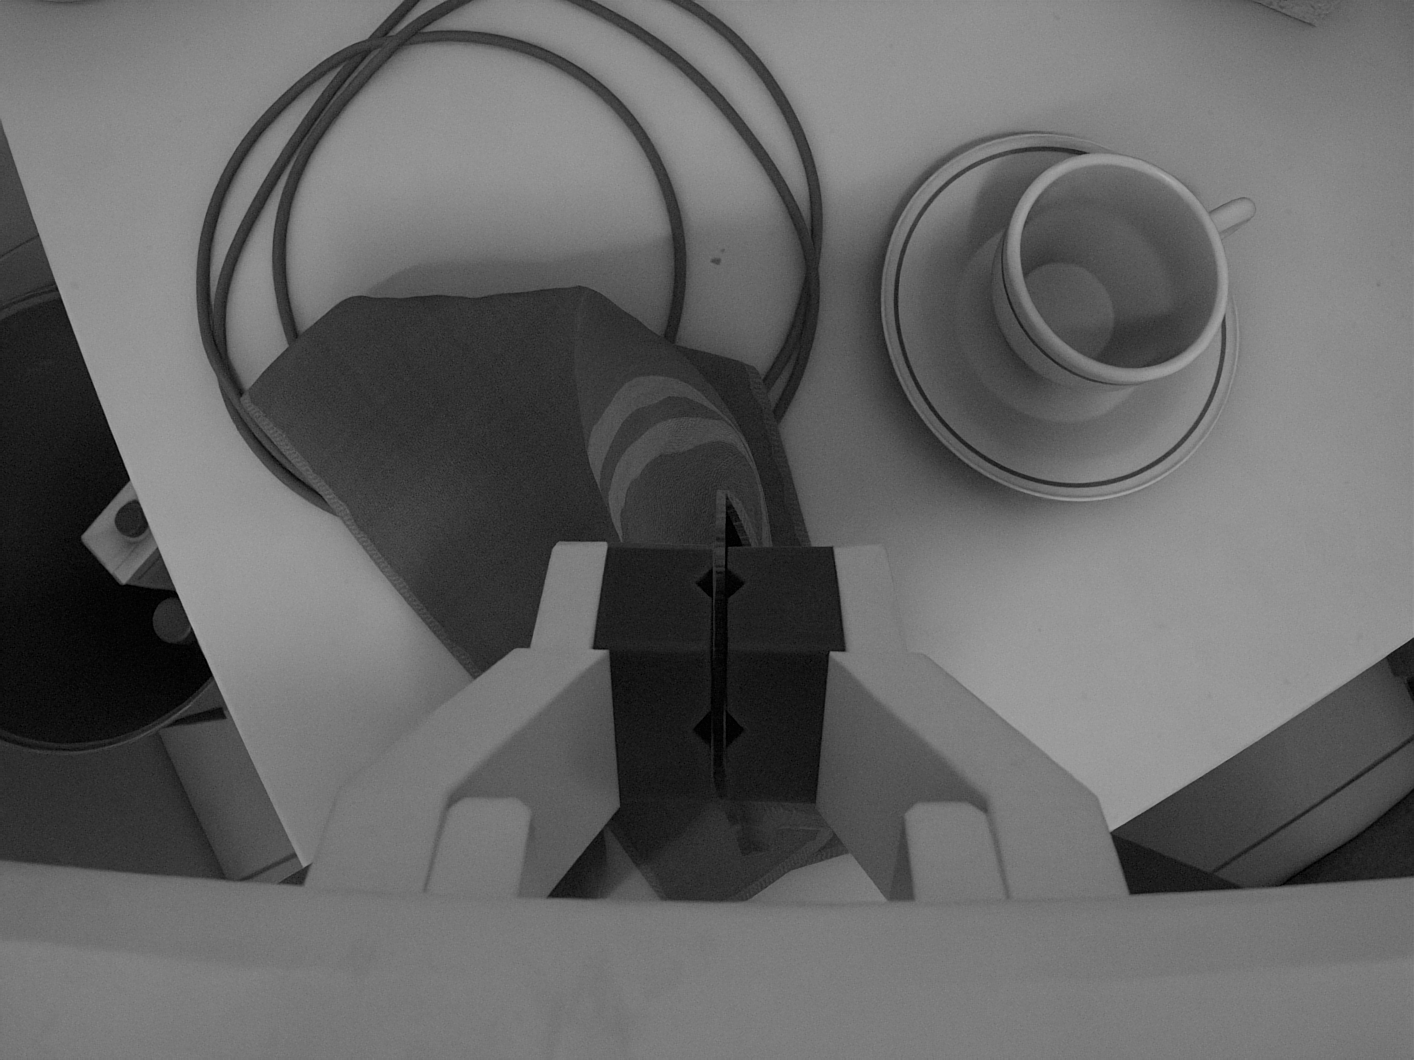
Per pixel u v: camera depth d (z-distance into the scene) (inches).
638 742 3.68
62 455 32.80
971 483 13.10
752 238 13.27
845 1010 2.01
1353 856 42.19
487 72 13.34
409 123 13.23
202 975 2.03
